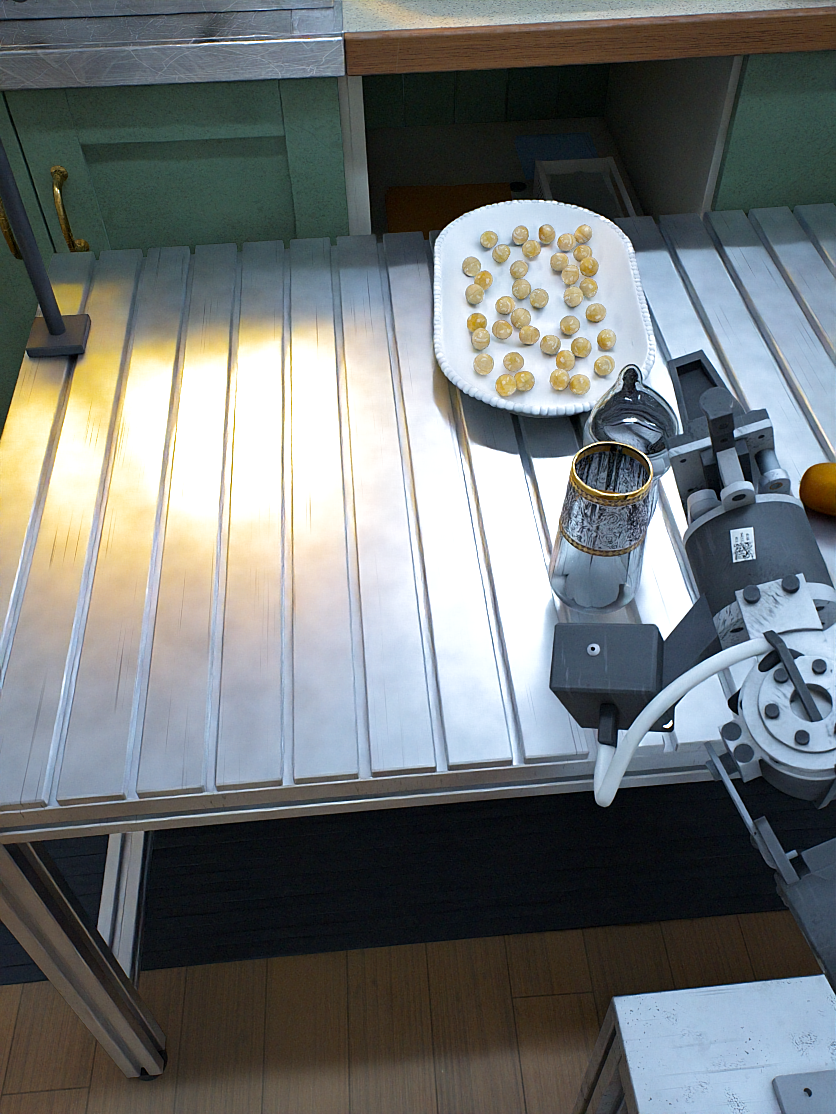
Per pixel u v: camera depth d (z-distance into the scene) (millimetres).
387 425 1006
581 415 1011
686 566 885
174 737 769
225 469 986
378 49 1162
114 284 1184
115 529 917
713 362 1063
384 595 859
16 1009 1336
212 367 1075
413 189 1662
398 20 1180
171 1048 1299
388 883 1430
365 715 792
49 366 1081
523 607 847
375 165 1790
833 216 1251
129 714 783
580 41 1171
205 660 816
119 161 1263
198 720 778
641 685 429
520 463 965
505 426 1002
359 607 866
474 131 1869
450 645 822
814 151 1307
